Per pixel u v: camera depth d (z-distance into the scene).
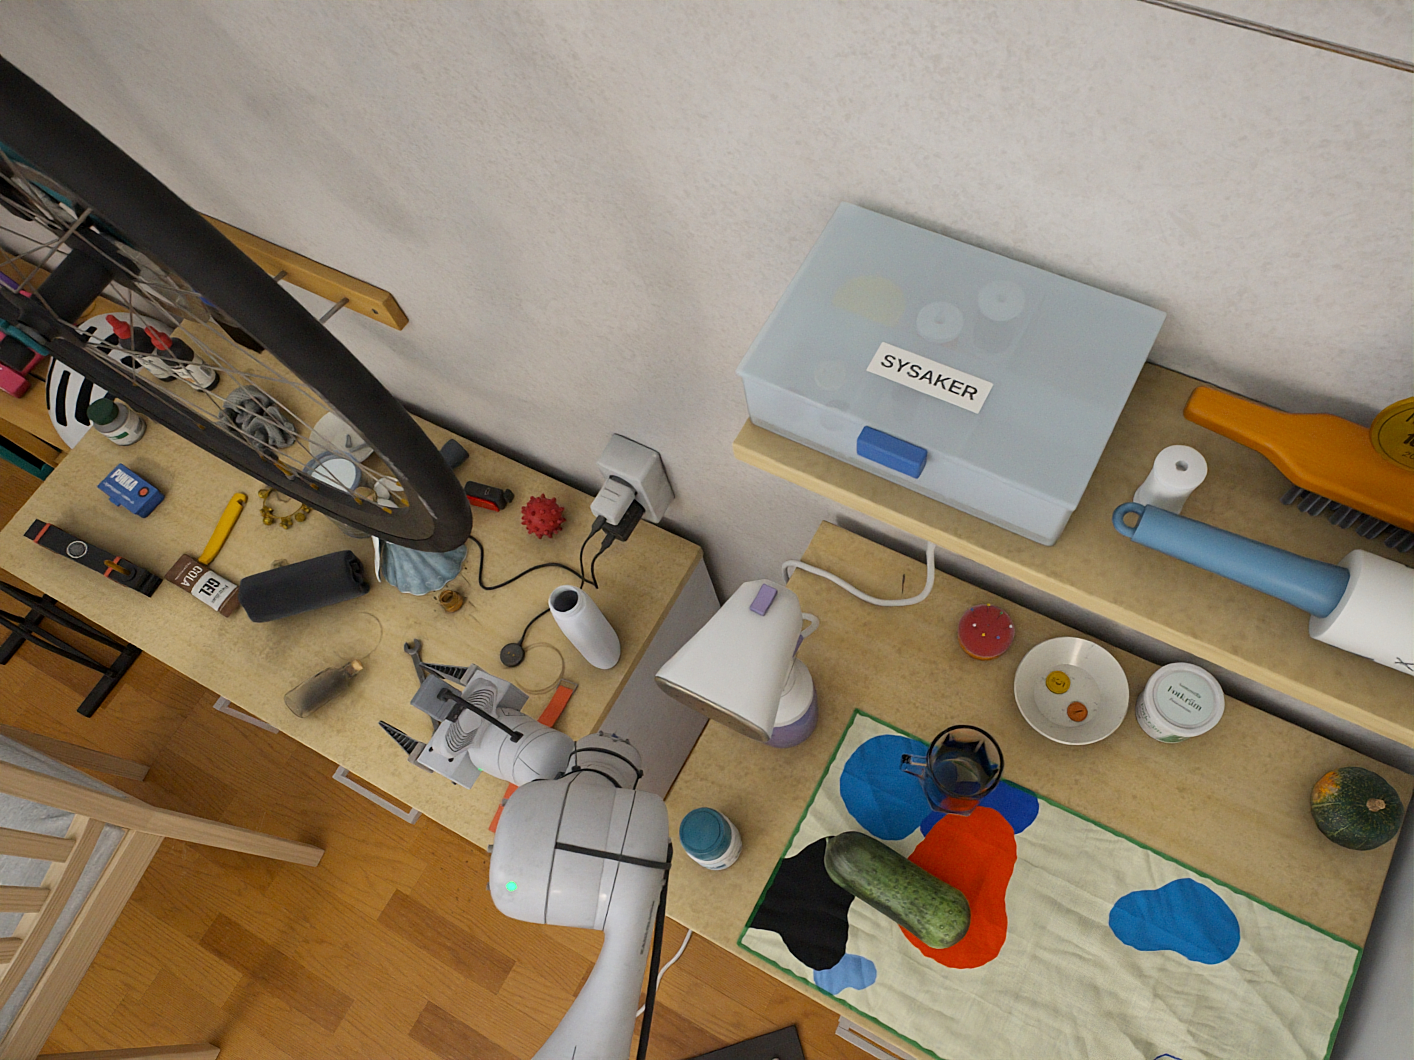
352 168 0.847
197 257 0.469
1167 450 0.500
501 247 0.840
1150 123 0.437
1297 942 0.795
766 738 0.639
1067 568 0.527
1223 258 0.482
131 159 0.449
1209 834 0.833
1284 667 0.497
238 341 1.323
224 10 0.726
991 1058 0.782
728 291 0.727
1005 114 0.470
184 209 0.463
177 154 1.008
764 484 1.016
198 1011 1.644
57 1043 1.644
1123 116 0.441
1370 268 0.447
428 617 1.232
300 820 1.754
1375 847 0.789
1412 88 0.371
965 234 0.554
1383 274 0.447
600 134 0.637
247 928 1.689
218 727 1.834
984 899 0.827
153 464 1.355
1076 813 0.847
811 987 0.813
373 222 0.921
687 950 1.616
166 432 1.374
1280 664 0.498
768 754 0.890
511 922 1.656
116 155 0.441
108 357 0.718
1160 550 0.501
